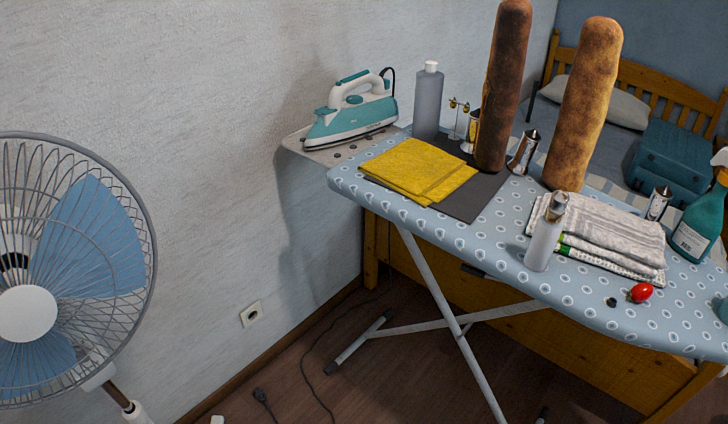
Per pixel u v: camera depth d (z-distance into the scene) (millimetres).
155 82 692
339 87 892
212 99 811
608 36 538
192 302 1016
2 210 406
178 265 929
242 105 880
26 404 411
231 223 1013
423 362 1420
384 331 1371
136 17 604
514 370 1372
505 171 813
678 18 1802
